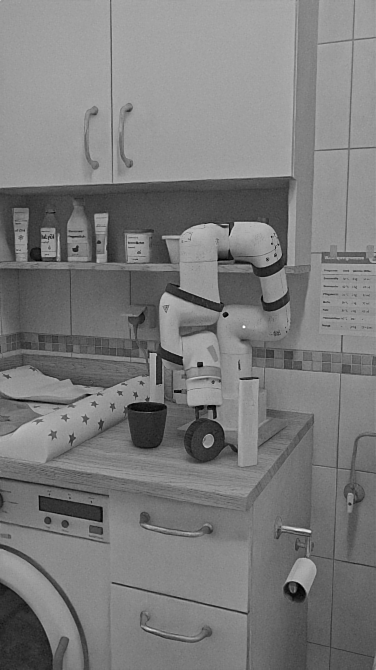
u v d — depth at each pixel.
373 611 1.650
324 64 1.534
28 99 1.582
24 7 1.555
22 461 1.263
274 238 1.289
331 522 1.665
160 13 1.425
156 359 1.530
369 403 1.590
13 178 1.627
